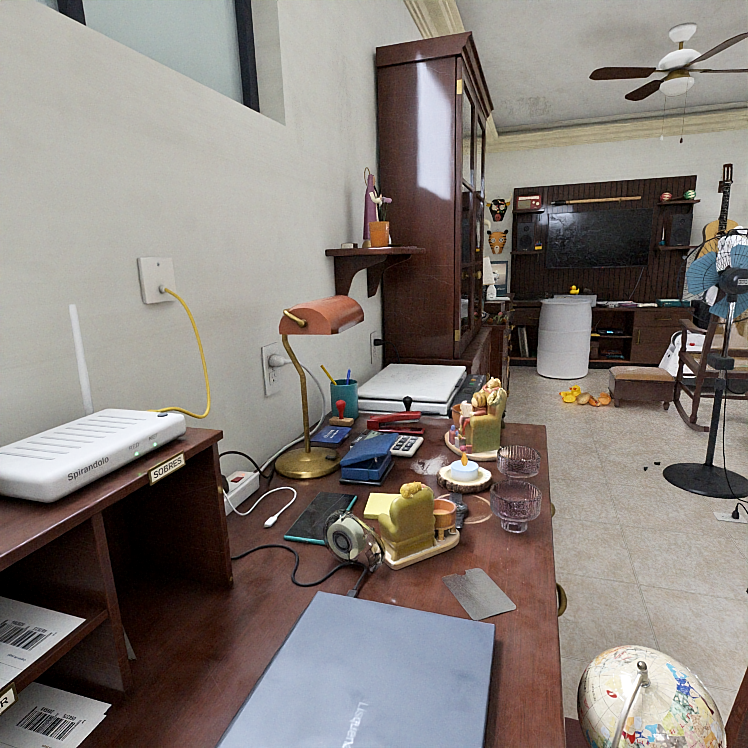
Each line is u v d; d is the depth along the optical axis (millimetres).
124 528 701
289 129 1175
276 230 1138
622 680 543
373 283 1762
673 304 4748
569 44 3096
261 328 1093
